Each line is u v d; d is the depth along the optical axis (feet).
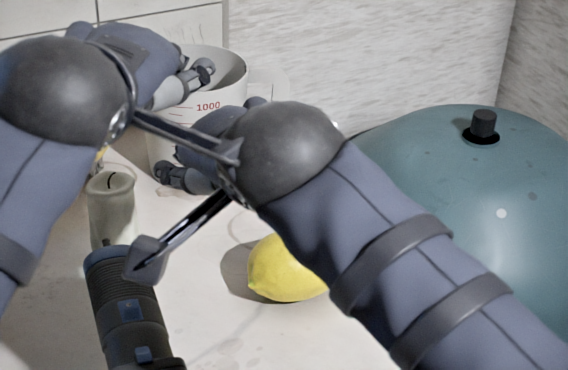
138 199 3.408
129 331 2.340
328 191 1.658
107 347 2.349
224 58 3.458
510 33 4.538
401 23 4.200
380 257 1.588
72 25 2.121
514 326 1.529
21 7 3.327
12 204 1.487
